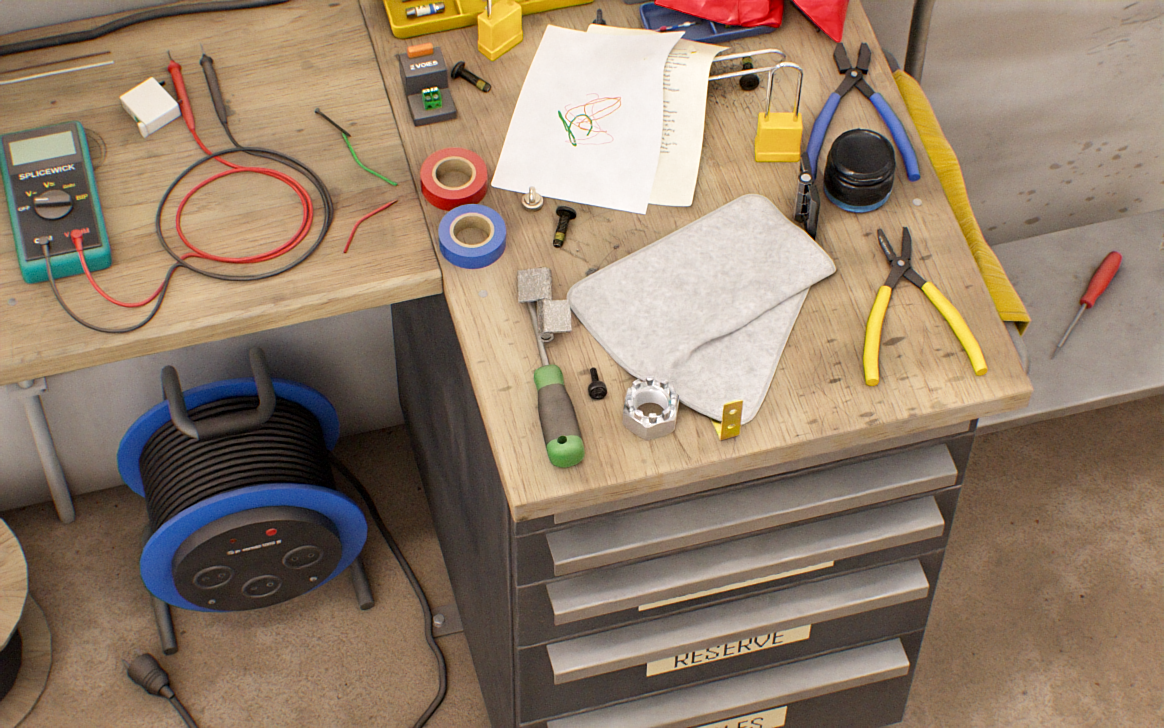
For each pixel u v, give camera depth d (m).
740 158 2.478
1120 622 3.180
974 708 3.111
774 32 2.568
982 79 3.051
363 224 2.427
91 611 3.166
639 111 2.484
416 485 3.274
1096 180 3.294
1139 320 3.140
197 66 2.531
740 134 2.494
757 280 2.379
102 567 3.201
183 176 2.450
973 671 3.139
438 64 2.489
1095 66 3.091
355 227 2.421
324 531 2.968
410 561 3.212
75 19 2.565
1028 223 3.333
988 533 3.248
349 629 3.158
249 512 2.920
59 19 2.559
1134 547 3.240
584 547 2.418
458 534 2.900
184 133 2.484
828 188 2.436
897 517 2.555
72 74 2.523
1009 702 3.117
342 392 3.230
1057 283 3.169
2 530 3.020
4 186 2.445
